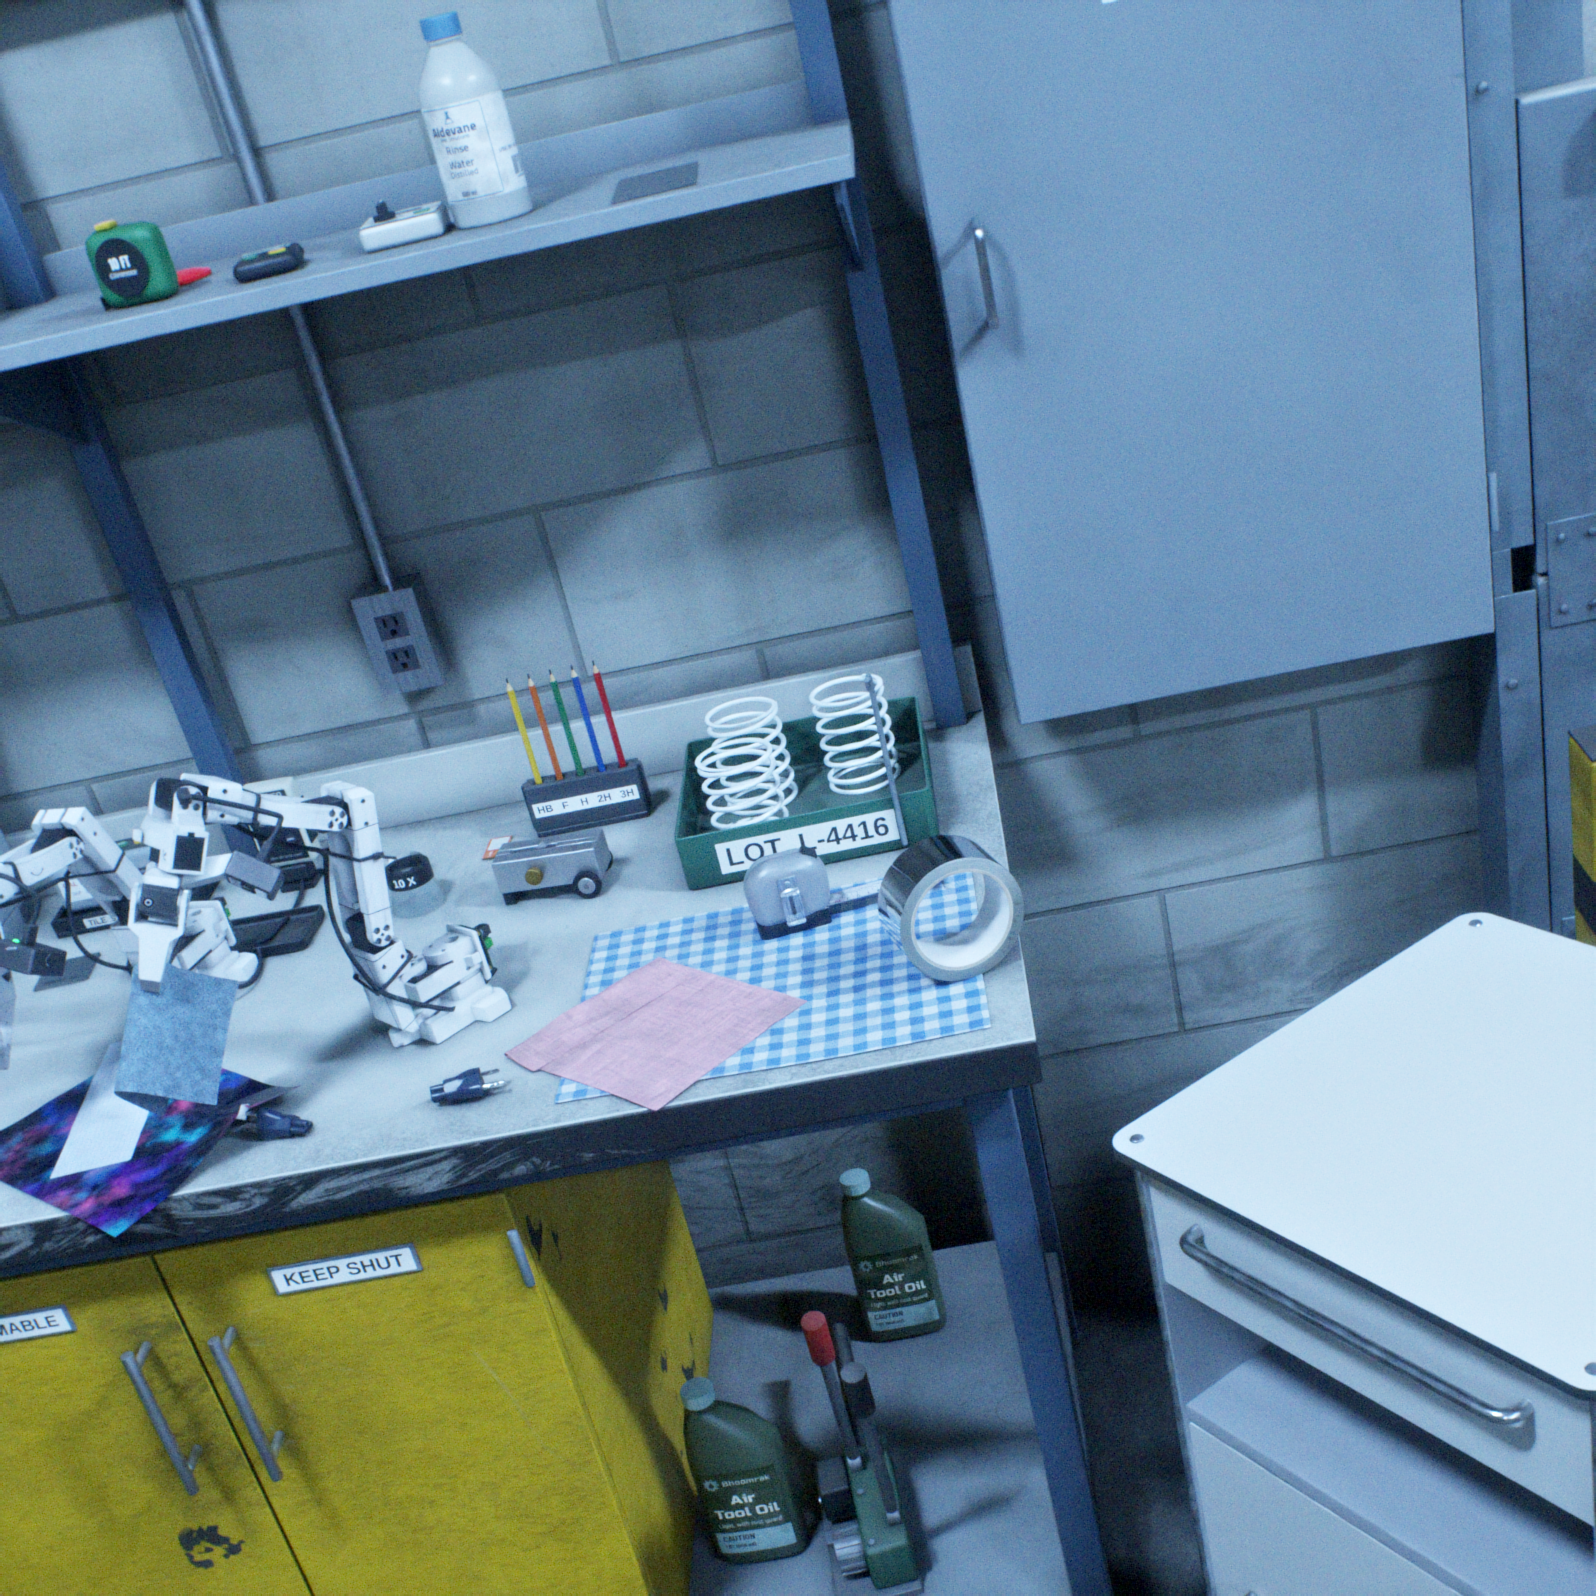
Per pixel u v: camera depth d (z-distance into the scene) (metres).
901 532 2.174
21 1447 1.941
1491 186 1.944
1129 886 2.464
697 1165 2.668
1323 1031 1.640
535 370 2.157
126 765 2.383
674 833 2.195
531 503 2.228
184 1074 1.716
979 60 1.863
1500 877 2.354
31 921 1.763
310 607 2.287
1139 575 2.107
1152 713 2.352
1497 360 2.025
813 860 1.900
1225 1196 1.480
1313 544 2.091
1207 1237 1.551
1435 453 2.044
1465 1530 1.518
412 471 2.210
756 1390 2.483
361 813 1.771
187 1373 1.895
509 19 1.989
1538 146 1.936
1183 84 1.874
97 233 1.847
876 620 2.296
